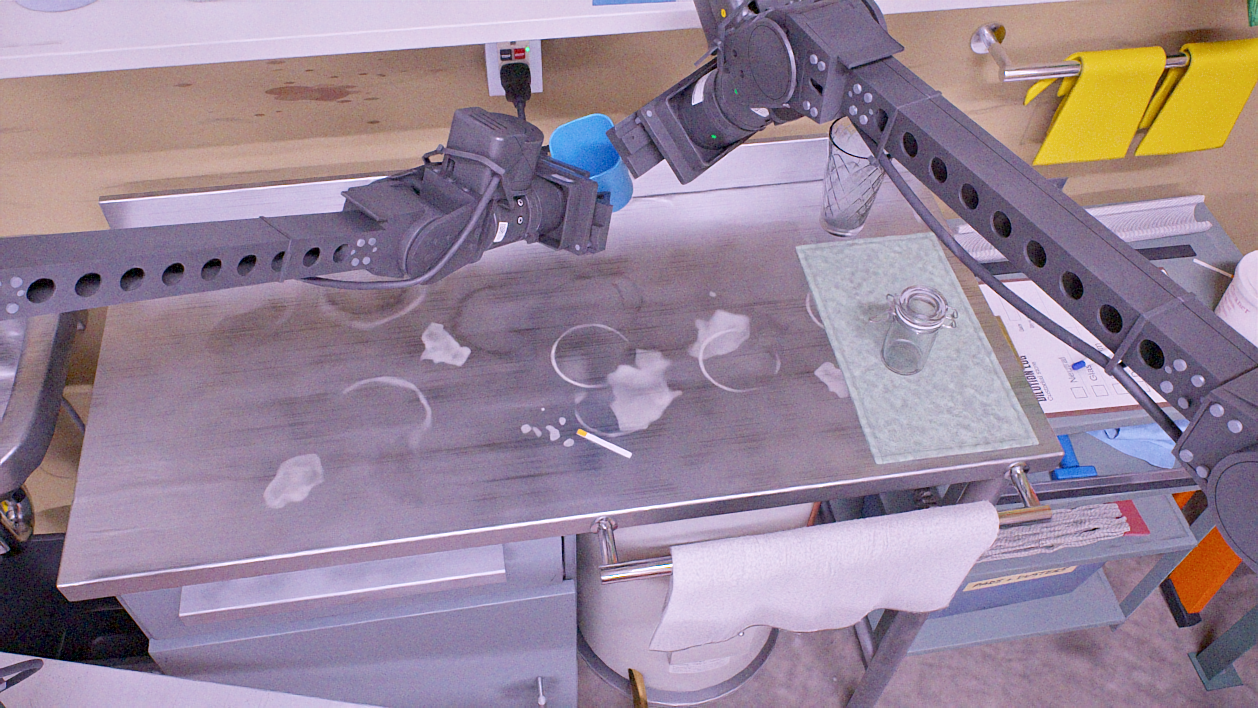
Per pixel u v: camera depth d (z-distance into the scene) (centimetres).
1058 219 55.0
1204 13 130.3
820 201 131.4
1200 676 184.9
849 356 115.1
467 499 102.8
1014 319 138.1
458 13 85.8
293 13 85.1
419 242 78.4
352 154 125.4
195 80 114.1
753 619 111.0
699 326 117.8
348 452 105.9
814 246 125.6
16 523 144.8
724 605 103.9
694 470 105.7
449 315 117.8
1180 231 147.2
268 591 103.9
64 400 141.7
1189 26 131.6
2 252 55.4
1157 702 182.2
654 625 157.7
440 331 116.2
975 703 181.1
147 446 105.6
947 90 133.2
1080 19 127.8
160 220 121.1
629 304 119.6
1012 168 57.9
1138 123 130.7
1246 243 169.0
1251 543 45.8
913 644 181.3
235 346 114.1
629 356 114.8
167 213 120.5
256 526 100.3
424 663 127.8
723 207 130.2
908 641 149.0
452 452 106.2
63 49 81.2
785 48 65.5
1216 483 46.4
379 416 108.8
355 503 102.2
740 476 105.4
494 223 86.1
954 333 117.7
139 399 109.2
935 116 61.2
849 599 108.8
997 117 138.3
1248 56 125.2
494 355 114.3
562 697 144.1
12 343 125.0
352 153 125.3
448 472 104.7
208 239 65.3
